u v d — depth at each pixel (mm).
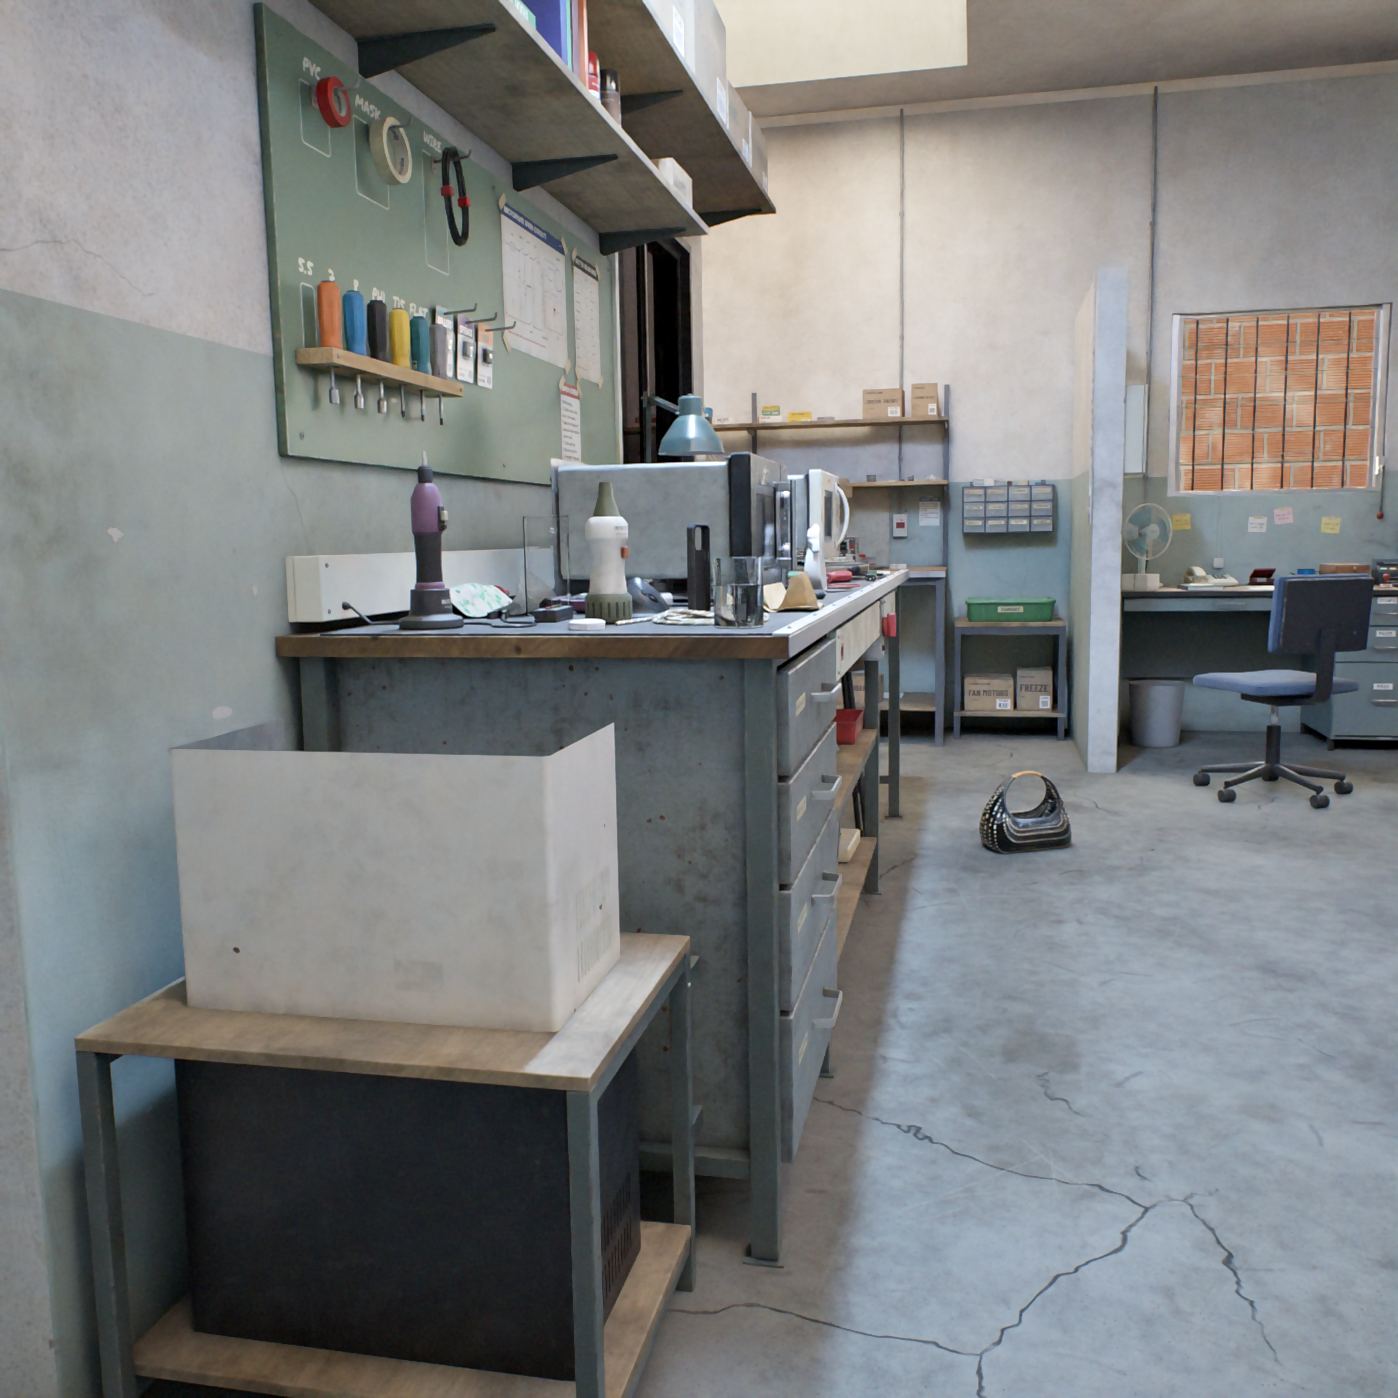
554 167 2695
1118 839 4223
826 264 6588
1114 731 5366
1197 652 6392
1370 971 2928
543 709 1805
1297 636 4553
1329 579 4535
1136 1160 2069
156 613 1554
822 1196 1973
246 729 1575
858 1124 2212
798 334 6664
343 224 1969
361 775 1372
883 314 6559
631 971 1552
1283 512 6267
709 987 1804
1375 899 3493
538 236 2839
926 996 2819
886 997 2817
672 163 3153
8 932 1339
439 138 2316
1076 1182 2002
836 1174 2040
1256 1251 1802
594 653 1715
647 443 3347
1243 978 2897
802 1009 1892
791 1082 1799
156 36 1543
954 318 6486
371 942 1395
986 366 6482
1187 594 5815
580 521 2433
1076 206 6295
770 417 6524
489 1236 1397
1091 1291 1714
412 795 1362
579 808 1429
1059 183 6298
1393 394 6096
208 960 1443
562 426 3016
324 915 1404
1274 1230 1855
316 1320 1460
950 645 6698
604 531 1865
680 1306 1697
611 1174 1517
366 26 1979
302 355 1832
